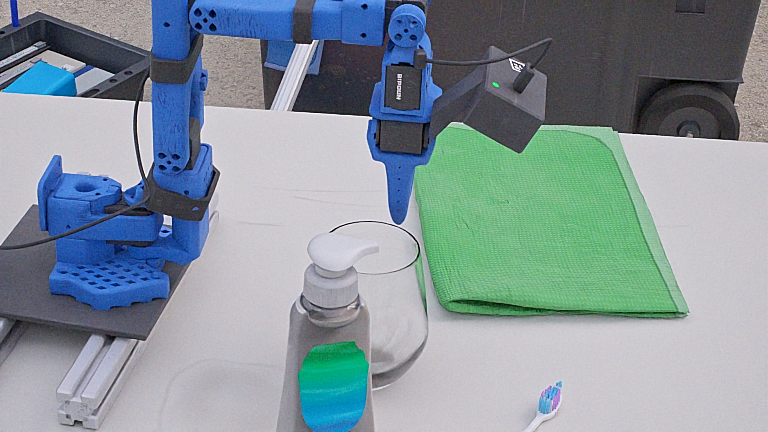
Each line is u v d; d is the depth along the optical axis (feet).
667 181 4.842
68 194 3.957
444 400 3.914
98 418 3.748
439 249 4.373
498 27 9.304
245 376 3.961
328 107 9.658
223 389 3.914
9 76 9.842
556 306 4.186
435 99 3.715
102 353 3.875
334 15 3.593
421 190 4.632
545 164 4.841
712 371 4.058
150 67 3.694
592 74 9.433
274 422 3.818
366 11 3.576
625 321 4.224
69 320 3.919
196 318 4.155
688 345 4.147
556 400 3.857
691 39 9.273
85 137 4.917
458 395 3.933
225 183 4.724
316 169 4.814
